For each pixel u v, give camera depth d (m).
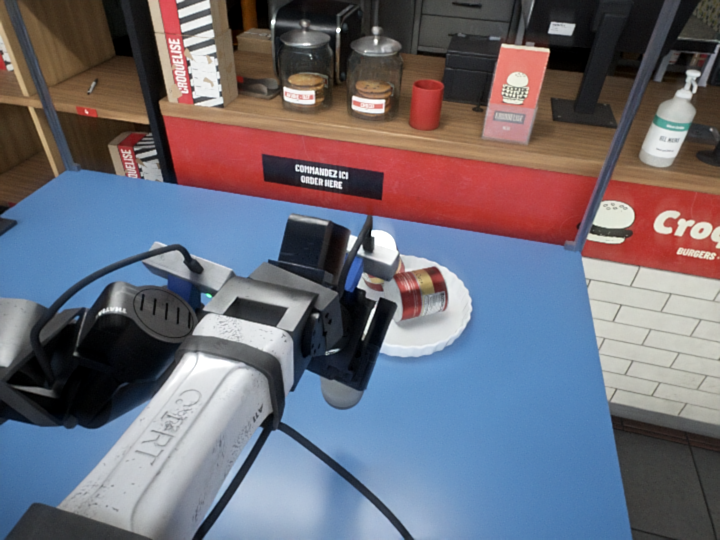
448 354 0.953
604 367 1.521
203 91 1.295
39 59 1.465
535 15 1.312
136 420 0.267
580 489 0.755
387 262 0.512
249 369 0.302
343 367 0.517
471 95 1.386
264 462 0.771
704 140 1.230
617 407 1.666
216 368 0.298
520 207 1.267
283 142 1.324
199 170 1.449
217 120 1.327
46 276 1.088
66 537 0.208
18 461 0.759
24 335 0.364
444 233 1.264
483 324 1.019
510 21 3.045
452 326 1.001
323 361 0.524
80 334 0.372
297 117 1.281
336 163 1.323
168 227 1.244
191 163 1.441
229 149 1.380
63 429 0.804
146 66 1.300
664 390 1.516
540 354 0.961
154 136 1.414
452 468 0.774
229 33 1.275
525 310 1.055
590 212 1.150
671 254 1.242
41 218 1.256
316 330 0.364
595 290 1.363
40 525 0.212
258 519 0.705
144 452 0.248
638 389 1.540
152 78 1.332
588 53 3.077
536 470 0.776
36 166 1.929
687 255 1.233
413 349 0.922
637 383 1.526
